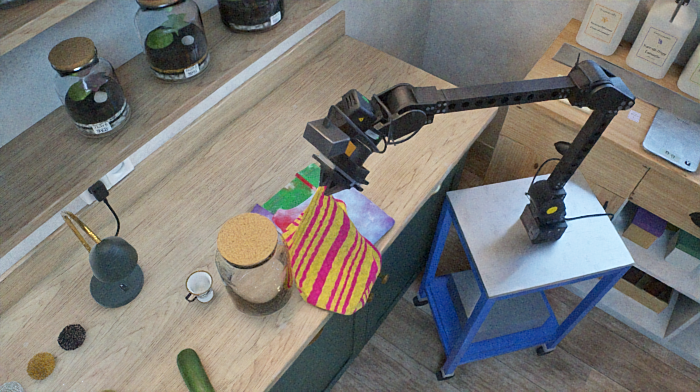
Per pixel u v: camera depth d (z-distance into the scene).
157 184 1.303
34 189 0.839
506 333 1.779
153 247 1.188
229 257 0.936
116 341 1.045
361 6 1.735
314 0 1.193
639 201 1.542
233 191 1.293
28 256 1.062
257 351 1.042
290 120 1.450
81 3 0.687
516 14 1.983
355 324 1.575
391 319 2.059
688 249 1.656
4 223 0.795
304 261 1.103
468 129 1.441
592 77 0.950
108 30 0.977
